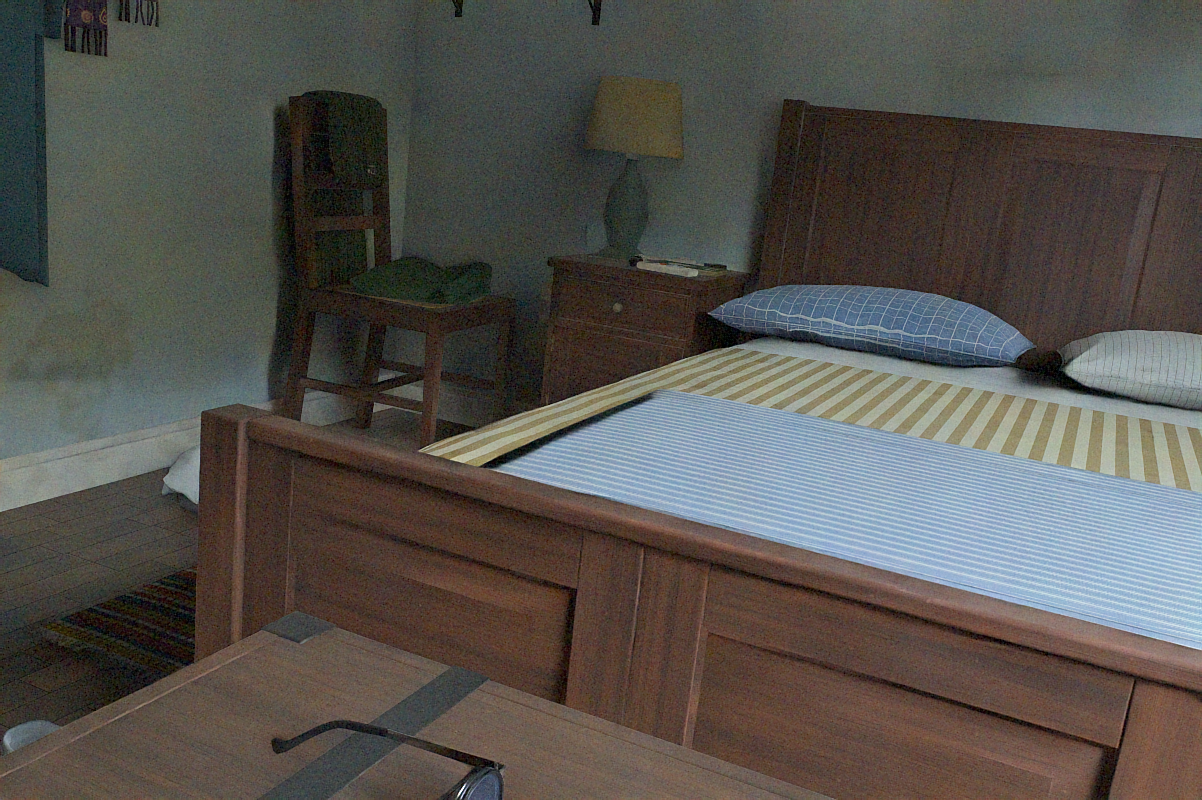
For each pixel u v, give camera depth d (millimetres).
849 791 885
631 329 2662
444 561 1031
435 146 3262
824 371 2061
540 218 3148
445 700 752
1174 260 2408
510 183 3172
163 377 2601
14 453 2273
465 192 3243
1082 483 1417
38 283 2246
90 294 2367
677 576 920
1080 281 2498
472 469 1016
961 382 2145
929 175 2604
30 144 2048
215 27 2536
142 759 649
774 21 2770
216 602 1146
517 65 3102
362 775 657
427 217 3315
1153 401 2091
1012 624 800
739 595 898
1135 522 1262
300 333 2773
